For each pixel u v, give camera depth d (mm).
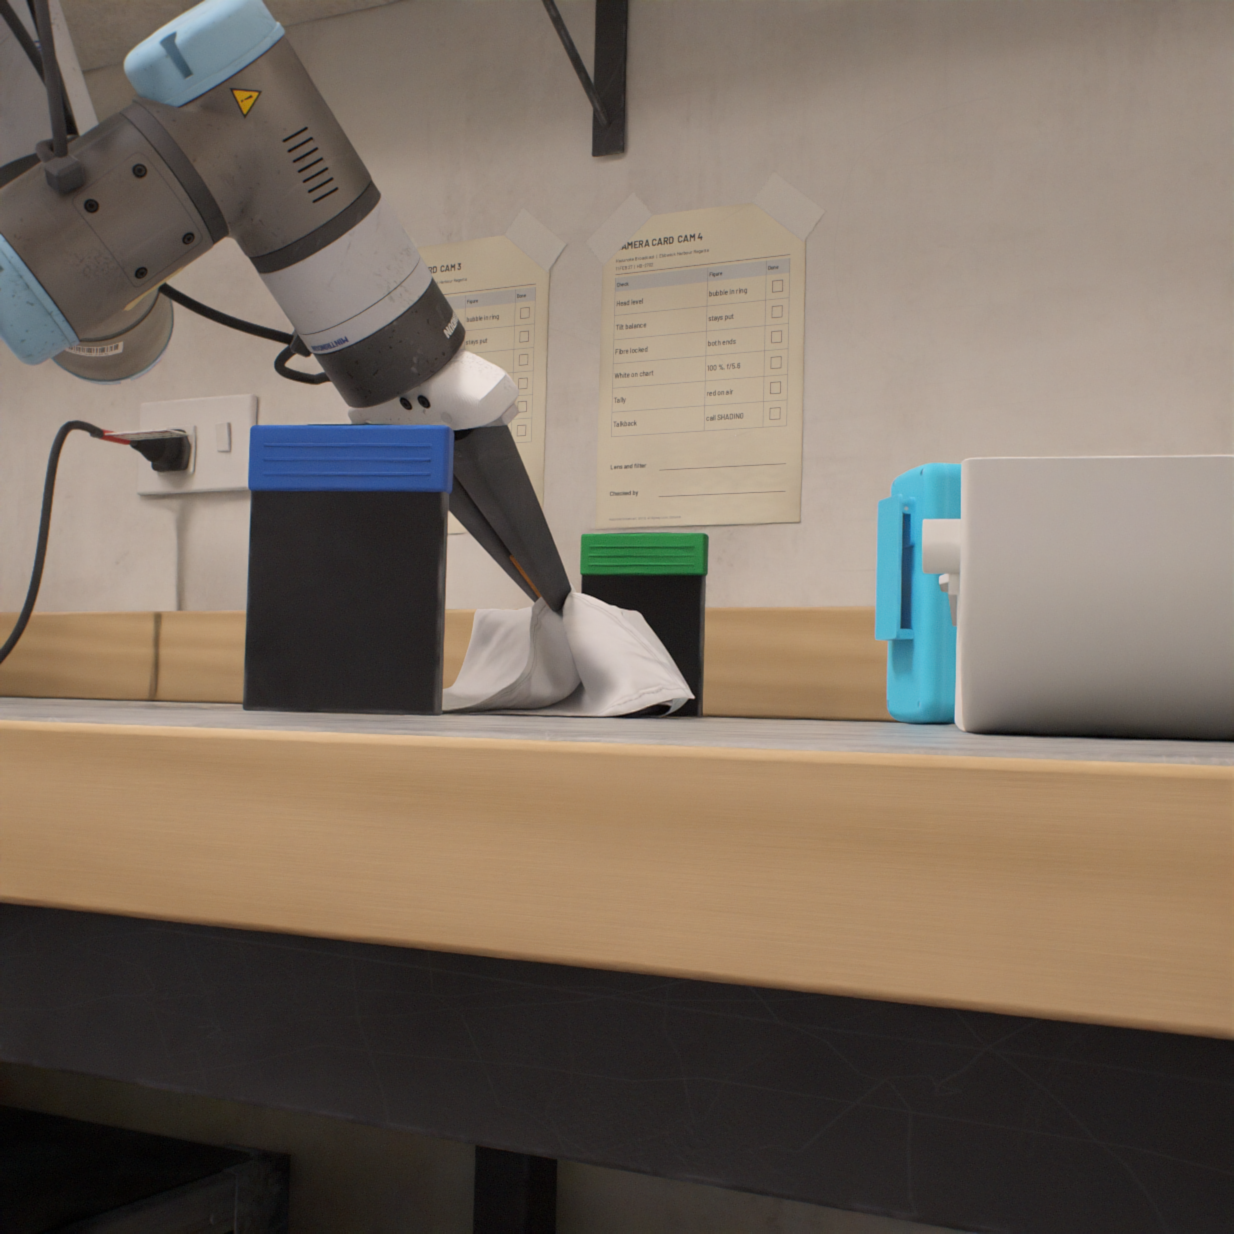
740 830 256
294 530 569
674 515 1079
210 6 638
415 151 1198
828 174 1044
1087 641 404
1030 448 972
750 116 1072
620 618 778
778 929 252
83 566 1331
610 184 1119
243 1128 1219
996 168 992
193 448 1267
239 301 1269
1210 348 927
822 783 250
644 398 1095
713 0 1090
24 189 628
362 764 291
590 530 1110
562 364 1128
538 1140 329
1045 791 234
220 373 1274
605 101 1117
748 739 279
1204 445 926
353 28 1233
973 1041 289
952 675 789
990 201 993
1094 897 230
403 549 563
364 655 563
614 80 1114
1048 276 973
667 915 261
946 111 1009
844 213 1037
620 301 1108
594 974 325
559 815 272
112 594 1314
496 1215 1027
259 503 571
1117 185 957
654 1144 317
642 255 1102
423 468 562
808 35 1056
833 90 1045
